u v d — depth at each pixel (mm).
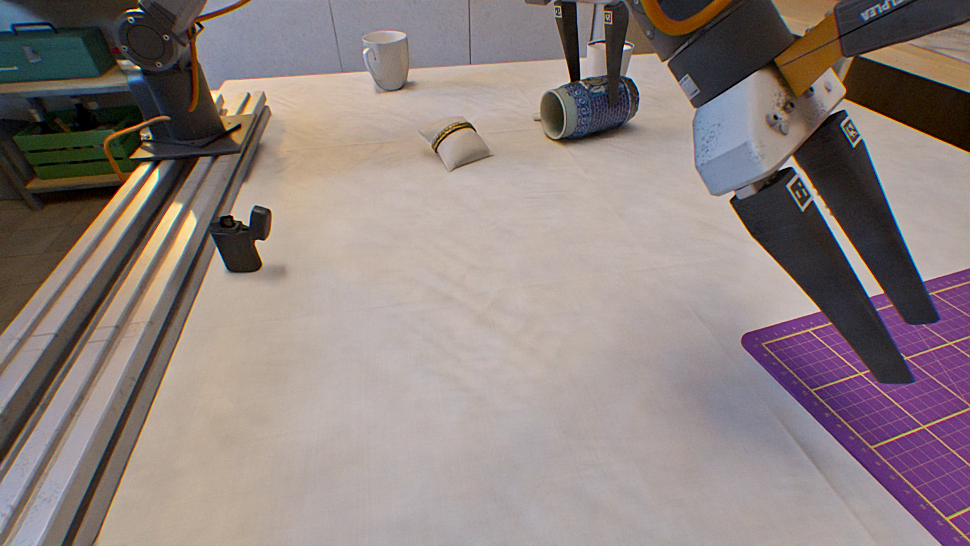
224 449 326
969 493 298
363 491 303
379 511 293
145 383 351
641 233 529
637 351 394
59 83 1856
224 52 1694
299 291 455
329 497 300
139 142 2193
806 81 221
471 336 408
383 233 531
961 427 334
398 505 296
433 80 958
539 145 712
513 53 1895
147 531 285
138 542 280
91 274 412
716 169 233
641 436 333
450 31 1799
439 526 286
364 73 996
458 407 352
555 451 324
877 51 880
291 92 904
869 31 189
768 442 329
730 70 230
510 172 645
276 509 294
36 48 1807
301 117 804
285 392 363
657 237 523
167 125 601
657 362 385
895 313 424
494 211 567
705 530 284
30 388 329
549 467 315
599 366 382
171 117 589
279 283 464
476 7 1766
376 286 460
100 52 1934
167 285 401
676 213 562
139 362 346
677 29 215
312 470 314
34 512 254
